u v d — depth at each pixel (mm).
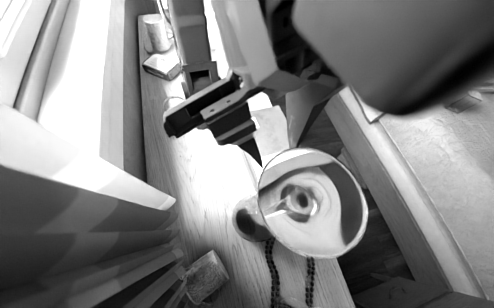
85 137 164
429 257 693
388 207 837
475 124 601
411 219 738
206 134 353
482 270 539
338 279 270
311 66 90
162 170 317
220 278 210
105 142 176
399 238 811
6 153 50
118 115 249
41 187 52
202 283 203
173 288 161
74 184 79
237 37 56
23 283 51
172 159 327
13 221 50
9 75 153
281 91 83
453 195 587
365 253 985
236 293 253
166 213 171
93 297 63
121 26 337
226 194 309
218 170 325
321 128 1308
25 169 58
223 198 306
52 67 197
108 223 95
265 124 332
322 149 1235
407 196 754
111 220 95
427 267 708
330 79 83
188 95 248
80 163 75
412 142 681
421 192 708
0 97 142
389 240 1024
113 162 210
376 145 849
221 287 246
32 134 53
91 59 206
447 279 650
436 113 604
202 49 205
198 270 212
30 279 52
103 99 189
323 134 1288
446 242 642
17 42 165
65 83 189
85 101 181
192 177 316
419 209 715
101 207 81
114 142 222
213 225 287
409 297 630
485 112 632
